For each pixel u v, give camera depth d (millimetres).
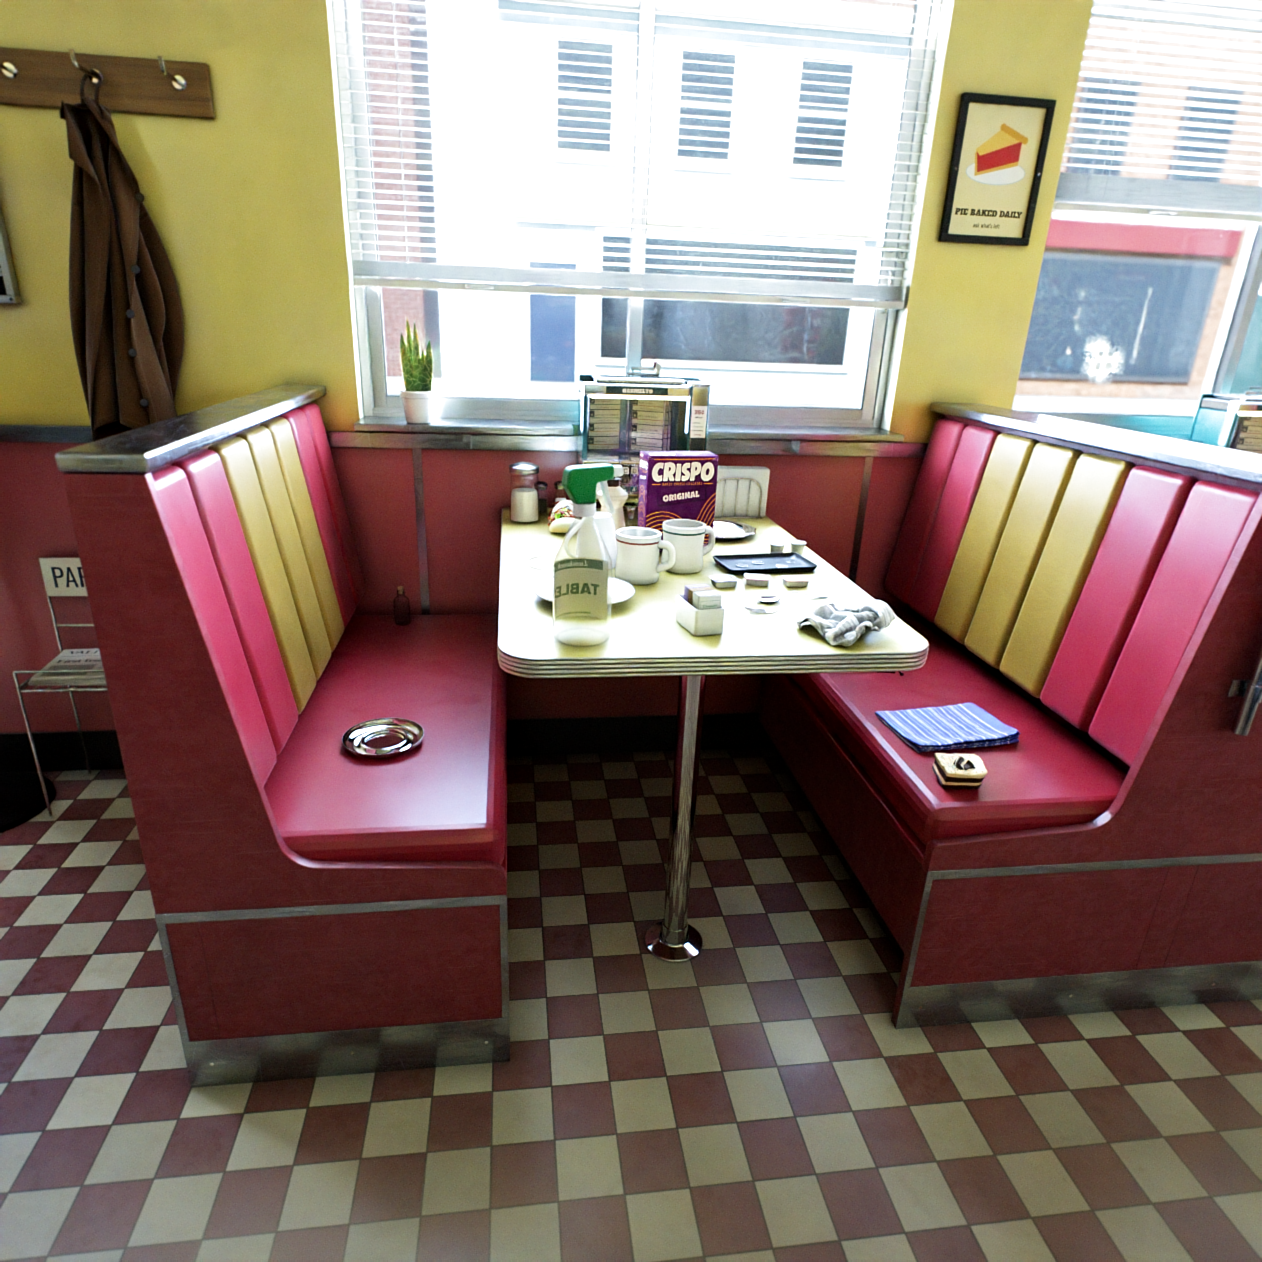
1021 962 1536
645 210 2035
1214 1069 1495
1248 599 1307
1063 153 2056
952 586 2060
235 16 1740
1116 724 1494
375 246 2012
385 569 2214
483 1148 1302
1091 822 1453
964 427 2123
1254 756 1427
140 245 1797
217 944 1288
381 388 2132
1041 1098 1425
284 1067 1394
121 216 1748
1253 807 1470
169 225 1861
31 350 1916
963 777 1464
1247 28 2096
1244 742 1413
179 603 1087
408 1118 1345
